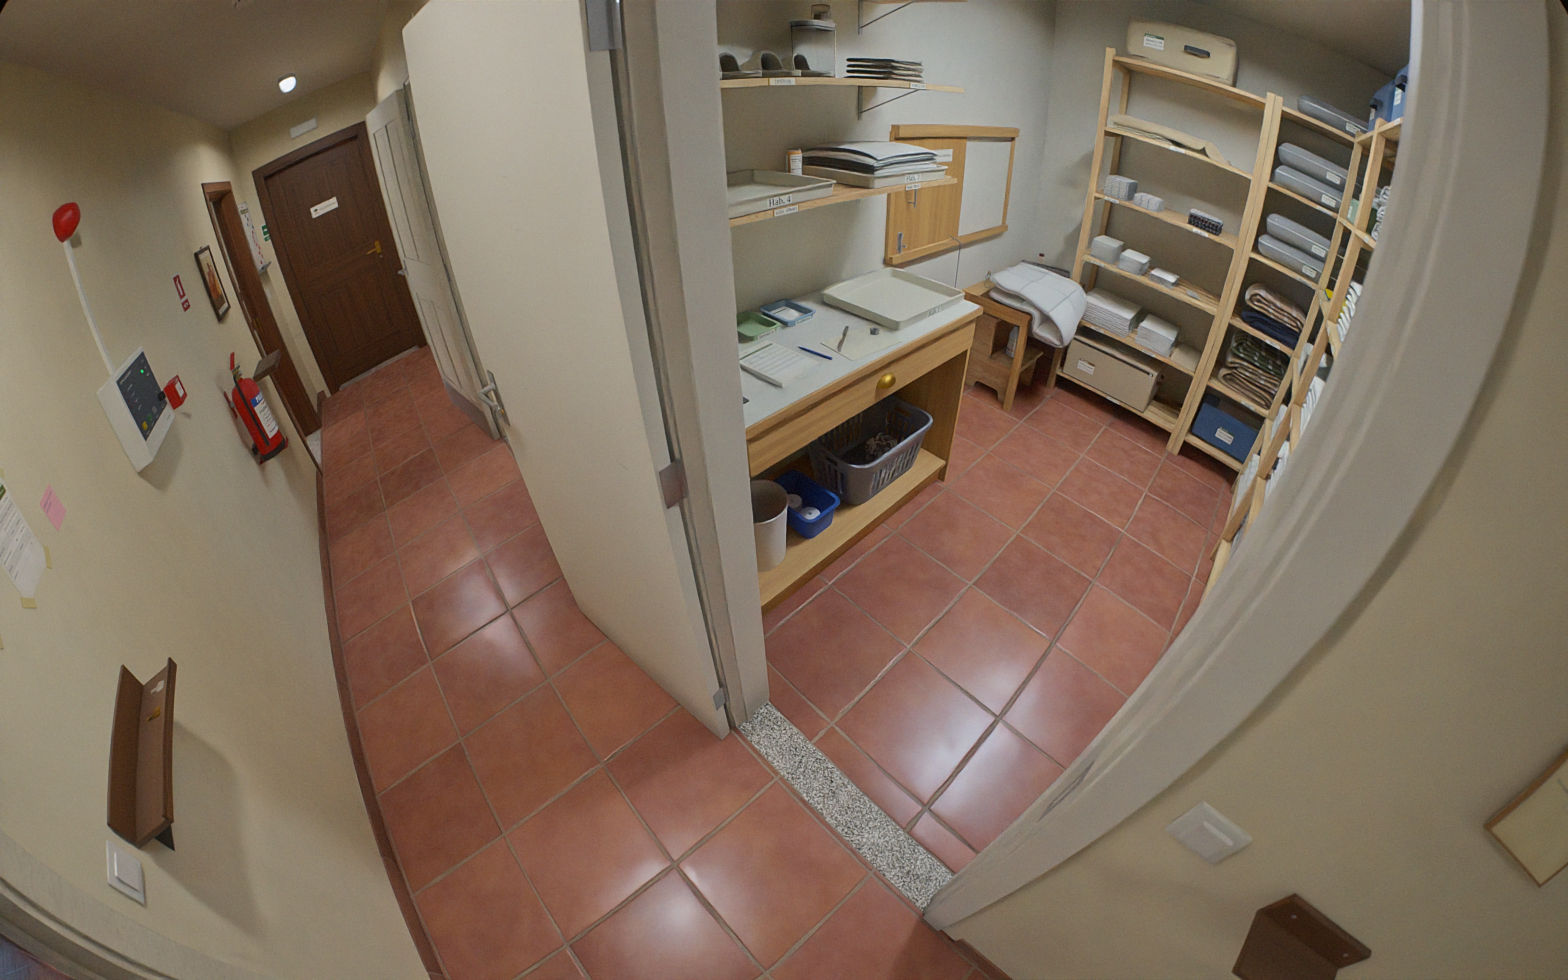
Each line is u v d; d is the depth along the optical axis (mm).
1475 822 137
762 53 1193
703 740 1719
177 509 935
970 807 1507
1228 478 2608
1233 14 1462
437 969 1063
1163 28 1628
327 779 1213
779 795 1577
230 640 1017
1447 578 171
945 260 2682
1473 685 153
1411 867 199
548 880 1350
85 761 288
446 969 1090
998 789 1540
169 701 531
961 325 1982
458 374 2958
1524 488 104
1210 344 2309
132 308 790
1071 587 2117
